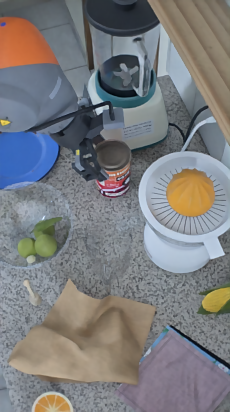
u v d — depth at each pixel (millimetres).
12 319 909
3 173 1055
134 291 935
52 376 825
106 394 844
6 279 946
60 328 899
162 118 1021
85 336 891
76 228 997
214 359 869
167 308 919
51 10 2617
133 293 933
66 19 2577
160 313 914
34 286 940
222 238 985
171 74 1168
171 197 789
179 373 857
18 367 818
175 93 1161
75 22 2404
